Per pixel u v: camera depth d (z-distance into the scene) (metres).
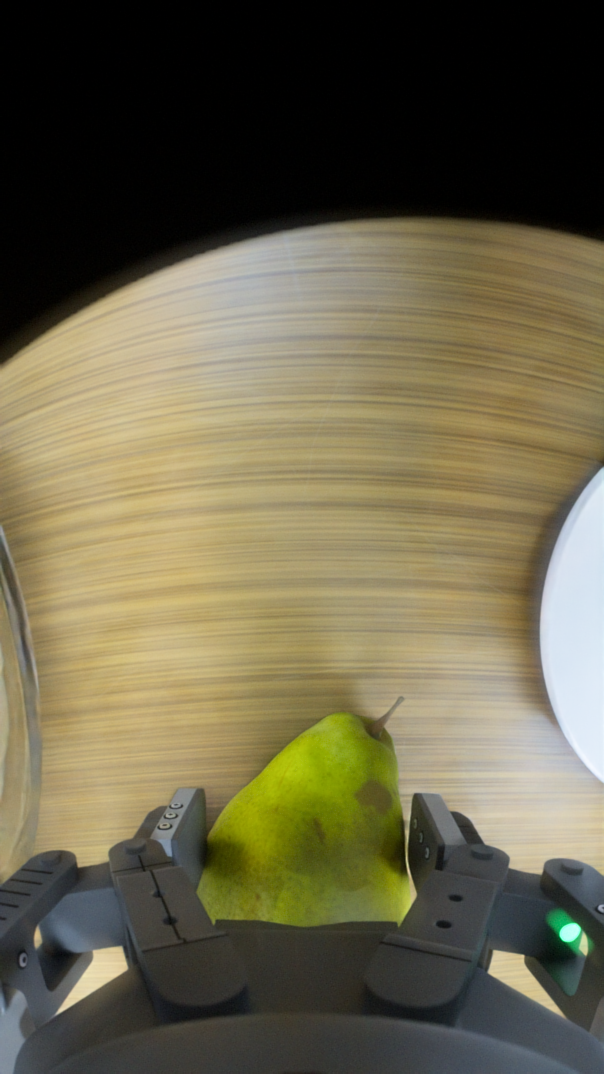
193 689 0.169
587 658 0.173
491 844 0.230
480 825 0.223
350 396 0.120
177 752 0.181
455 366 0.117
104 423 0.106
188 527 0.136
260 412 0.118
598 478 0.129
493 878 0.121
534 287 0.095
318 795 0.157
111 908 0.114
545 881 0.127
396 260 0.083
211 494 0.131
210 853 0.162
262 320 0.095
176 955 0.075
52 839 0.189
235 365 0.105
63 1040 0.068
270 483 0.133
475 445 0.135
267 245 0.064
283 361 0.108
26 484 0.109
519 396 0.125
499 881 0.120
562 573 0.147
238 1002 0.071
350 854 0.150
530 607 0.172
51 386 0.087
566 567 0.147
